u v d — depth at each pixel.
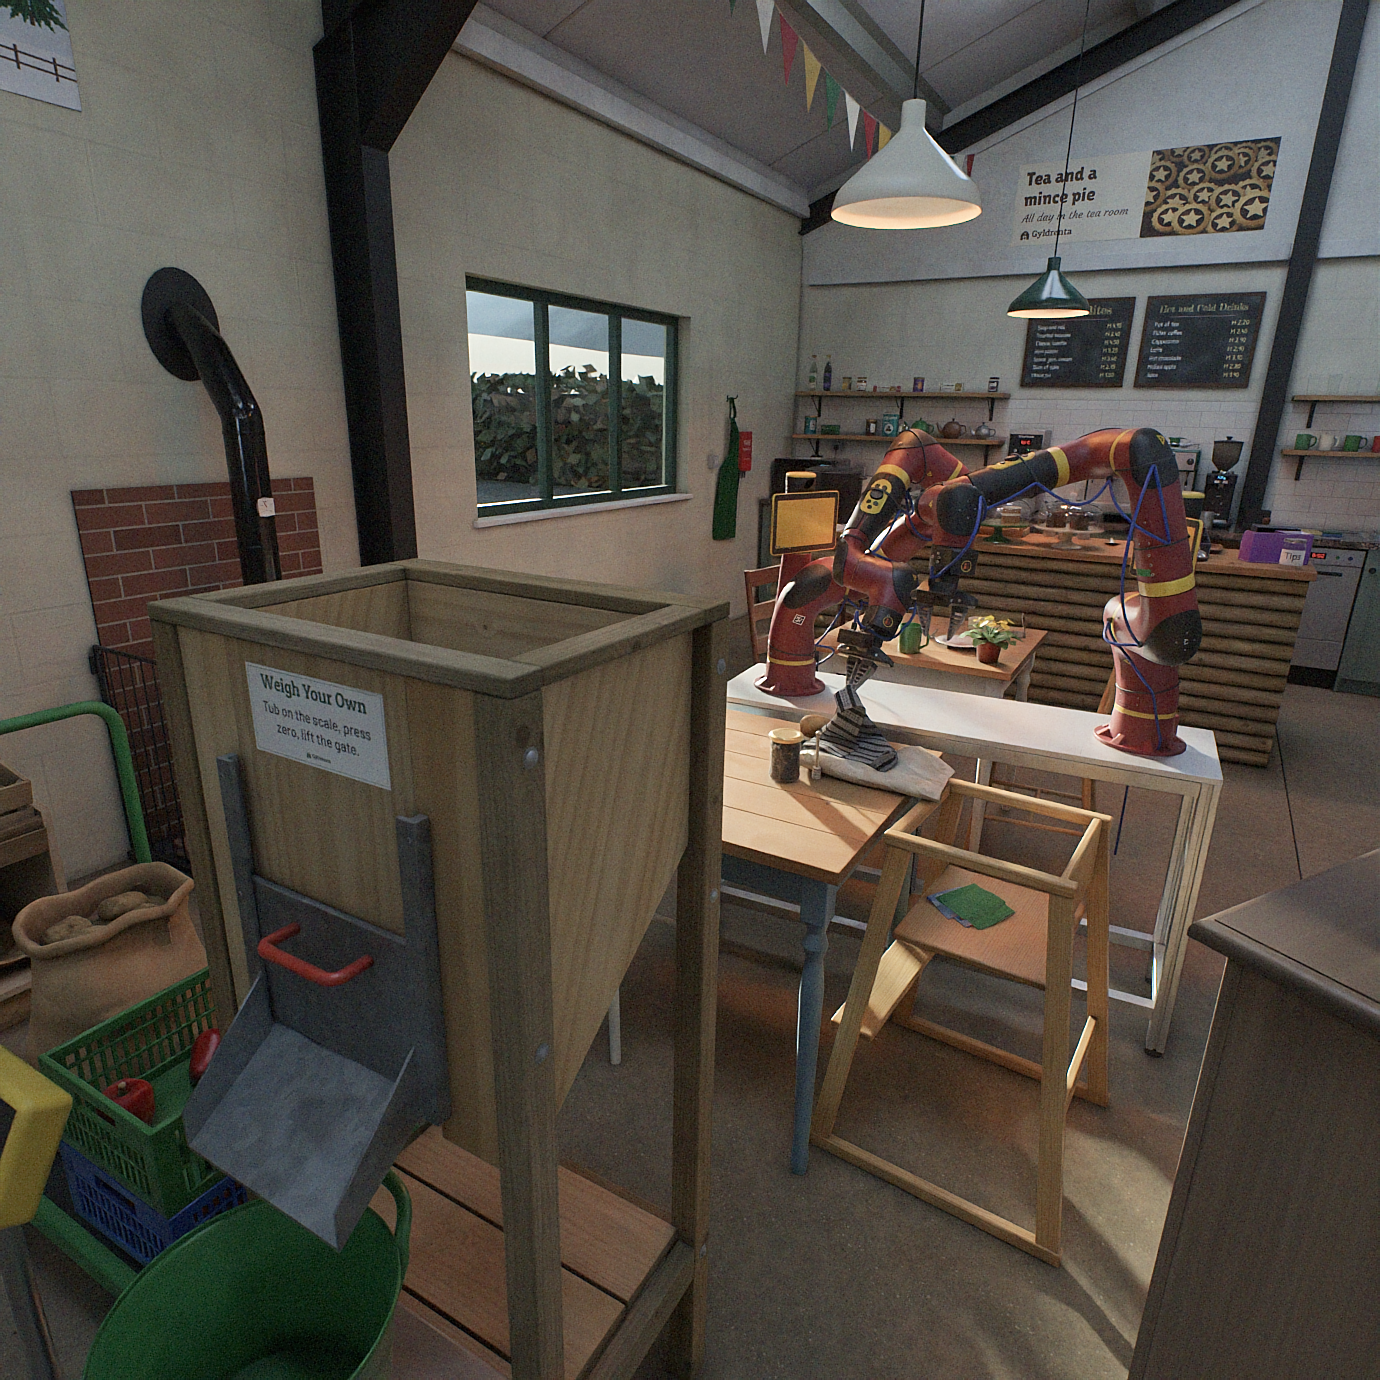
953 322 6.389
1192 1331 1.181
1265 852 3.288
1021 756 2.161
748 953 2.602
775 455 6.984
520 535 4.539
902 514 5.203
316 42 3.154
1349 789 3.878
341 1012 1.001
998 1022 2.328
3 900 2.448
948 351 6.456
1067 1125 1.992
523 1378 1.015
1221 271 5.535
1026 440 6.041
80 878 2.930
